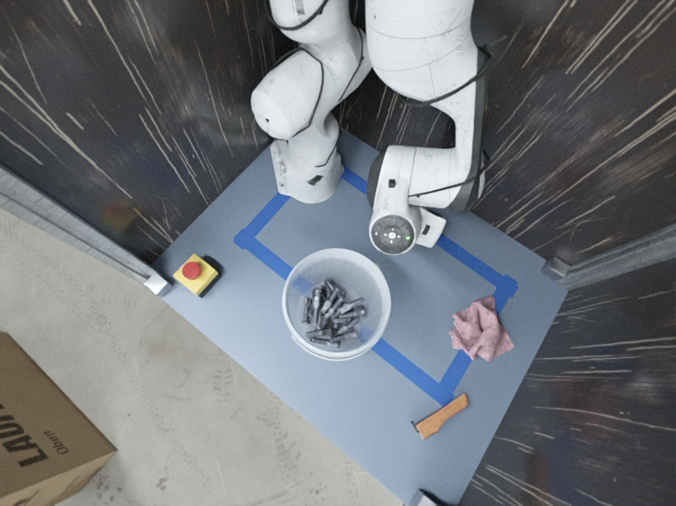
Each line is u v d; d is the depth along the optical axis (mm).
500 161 737
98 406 1546
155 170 657
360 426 741
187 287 770
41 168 474
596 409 549
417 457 726
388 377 776
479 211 900
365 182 938
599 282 766
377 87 793
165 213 763
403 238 547
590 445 515
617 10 442
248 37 648
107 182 581
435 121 763
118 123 531
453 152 538
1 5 343
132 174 616
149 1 459
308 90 558
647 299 605
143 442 1507
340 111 941
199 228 874
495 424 753
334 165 841
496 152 725
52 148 470
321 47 557
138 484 1456
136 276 746
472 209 912
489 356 775
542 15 495
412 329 813
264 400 1582
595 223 707
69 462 1216
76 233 552
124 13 442
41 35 384
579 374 634
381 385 770
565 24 486
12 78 386
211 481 1470
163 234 805
